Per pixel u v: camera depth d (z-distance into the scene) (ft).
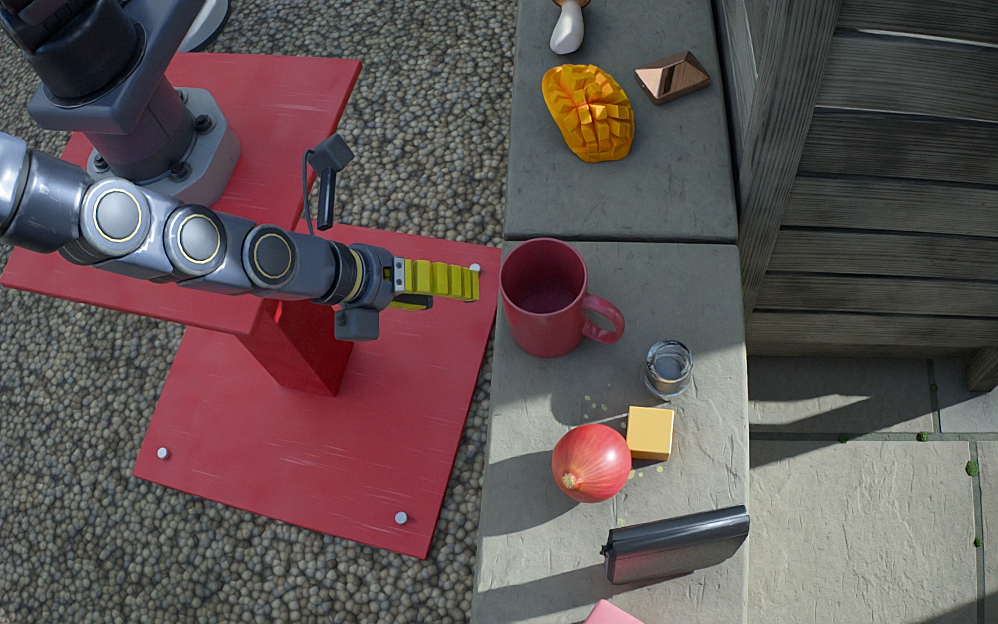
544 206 3.023
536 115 3.190
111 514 4.503
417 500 4.196
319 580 4.163
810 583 4.007
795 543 4.105
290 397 4.540
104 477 4.601
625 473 2.429
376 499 4.235
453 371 4.433
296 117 2.934
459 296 2.135
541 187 3.057
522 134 3.165
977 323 3.552
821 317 3.716
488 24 5.415
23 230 1.428
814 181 2.784
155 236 1.602
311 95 2.964
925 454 4.130
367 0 5.712
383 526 4.174
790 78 2.264
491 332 4.529
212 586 4.243
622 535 2.015
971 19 1.929
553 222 2.990
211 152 2.748
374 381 4.490
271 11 5.852
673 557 2.086
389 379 4.479
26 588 4.413
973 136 2.381
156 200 1.604
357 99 5.340
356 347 4.587
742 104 2.828
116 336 4.959
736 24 2.835
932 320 3.592
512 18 5.402
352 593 4.109
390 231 4.840
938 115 2.381
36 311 5.162
